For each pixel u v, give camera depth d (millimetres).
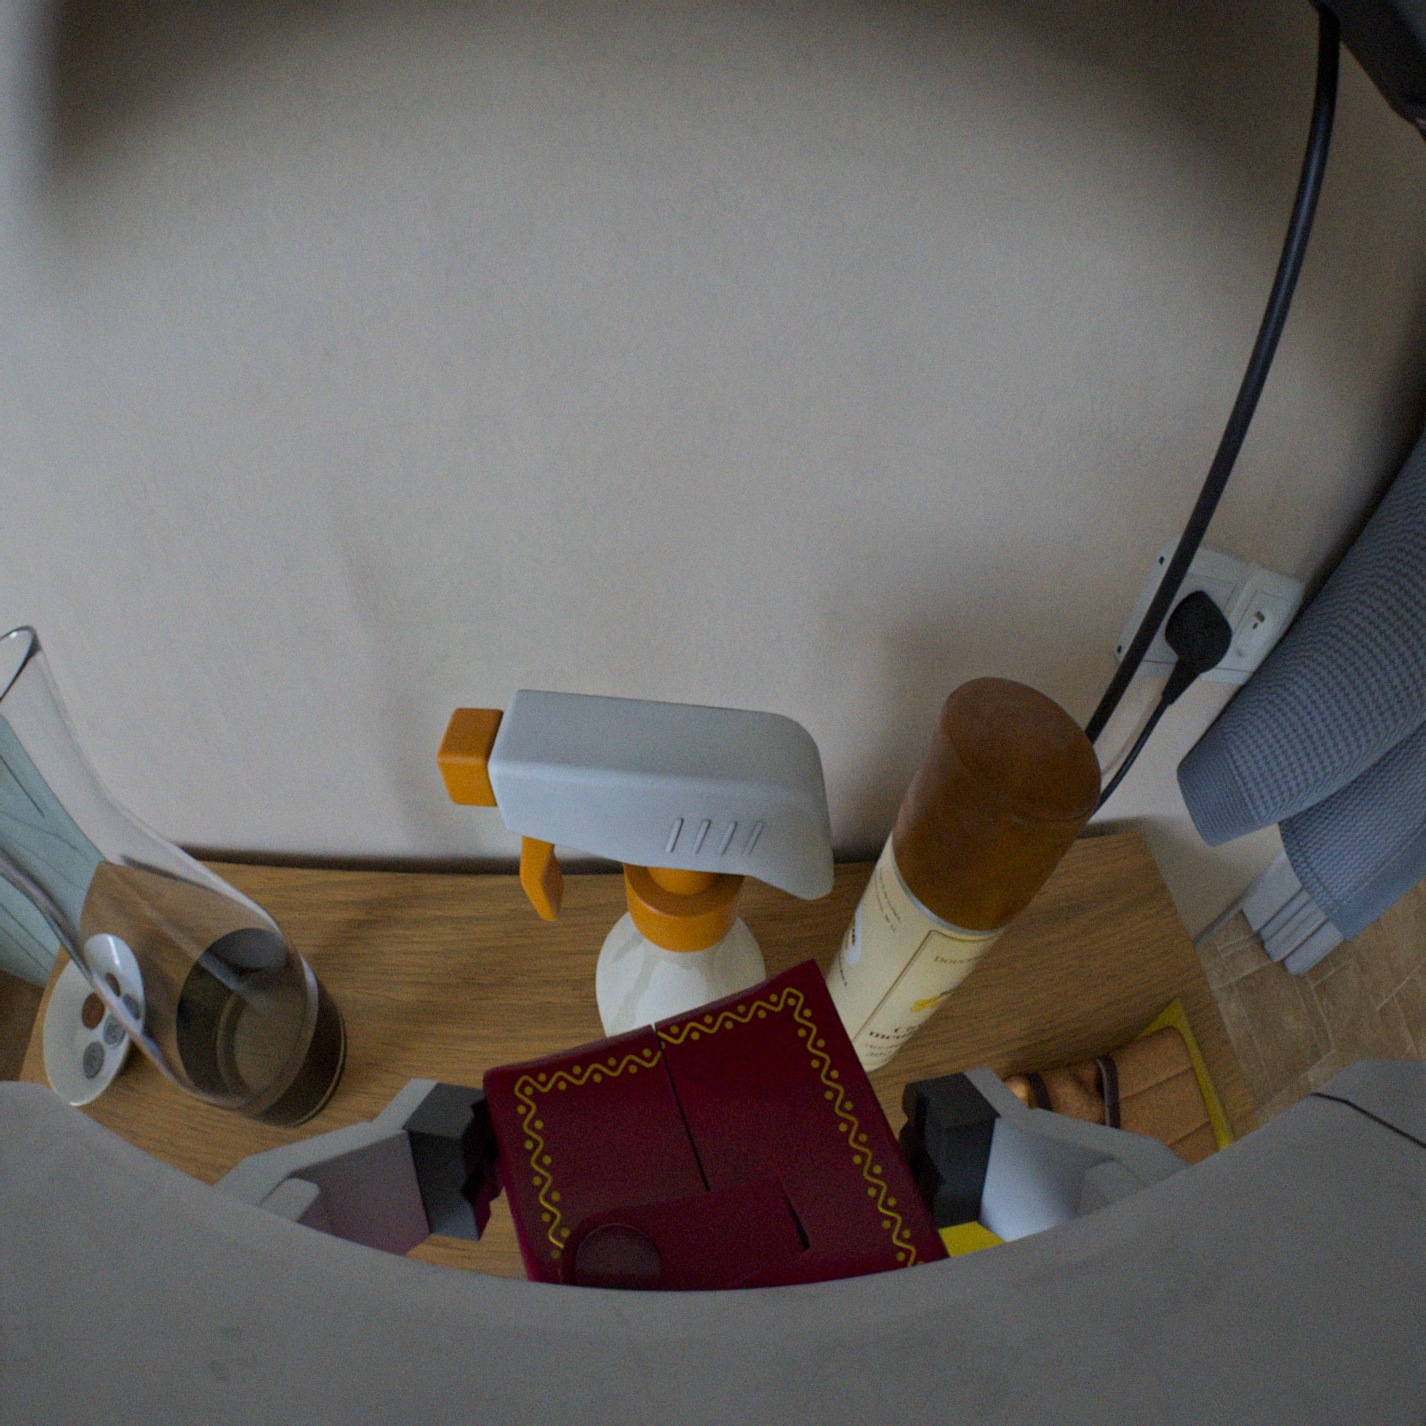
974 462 212
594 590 239
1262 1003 1086
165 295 114
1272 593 251
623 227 146
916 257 157
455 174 124
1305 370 163
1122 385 185
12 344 85
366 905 313
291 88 84
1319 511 220
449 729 124
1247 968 1161
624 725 126
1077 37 91
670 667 271
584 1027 285
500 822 335
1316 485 208
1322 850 267
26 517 139
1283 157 95
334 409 168
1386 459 186
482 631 245
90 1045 195
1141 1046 268
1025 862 147
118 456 146
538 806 122
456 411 179
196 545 186
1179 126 104
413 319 154
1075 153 123
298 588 214
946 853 161
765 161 134
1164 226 135
